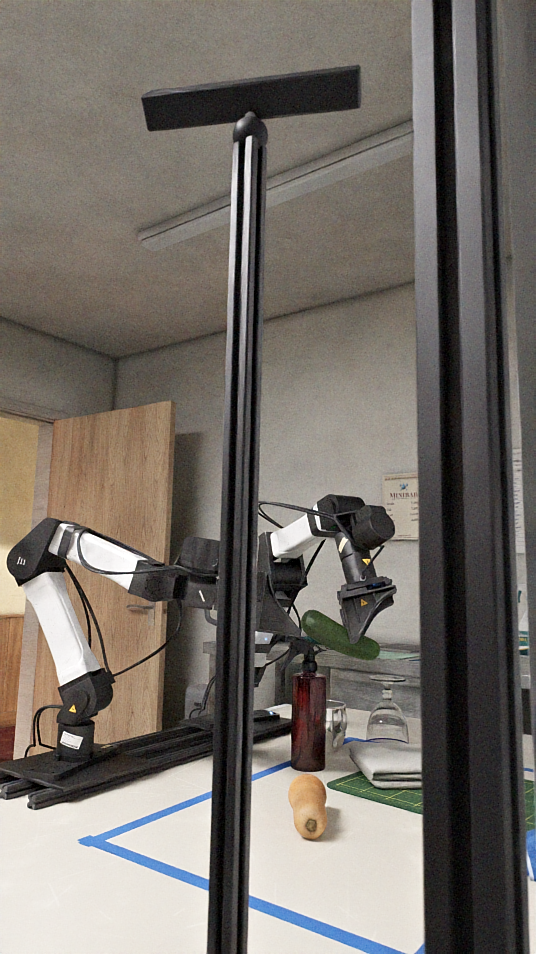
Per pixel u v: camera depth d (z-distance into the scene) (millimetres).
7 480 5262
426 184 375
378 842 905
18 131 2100
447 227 373
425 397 357
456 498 349
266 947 642
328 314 3357
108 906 714
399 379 3070
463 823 324
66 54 1784
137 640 3251
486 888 306
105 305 3442
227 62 1800
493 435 337
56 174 2322
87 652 1184
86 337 3914
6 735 4815
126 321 3653
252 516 467
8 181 2370
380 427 3094
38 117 2034
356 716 1739
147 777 1173
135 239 2759
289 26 1678
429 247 368
